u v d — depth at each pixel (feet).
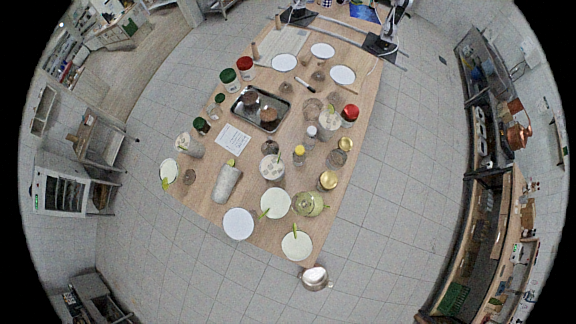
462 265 3.747
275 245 2.218
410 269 4.587
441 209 4.938
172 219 4.996
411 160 5.287
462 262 3.818
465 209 4.885
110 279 4.308
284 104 2.578
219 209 2.310
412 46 6.409
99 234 4.750
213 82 5.932
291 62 2.076
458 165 5.231
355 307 4.411
